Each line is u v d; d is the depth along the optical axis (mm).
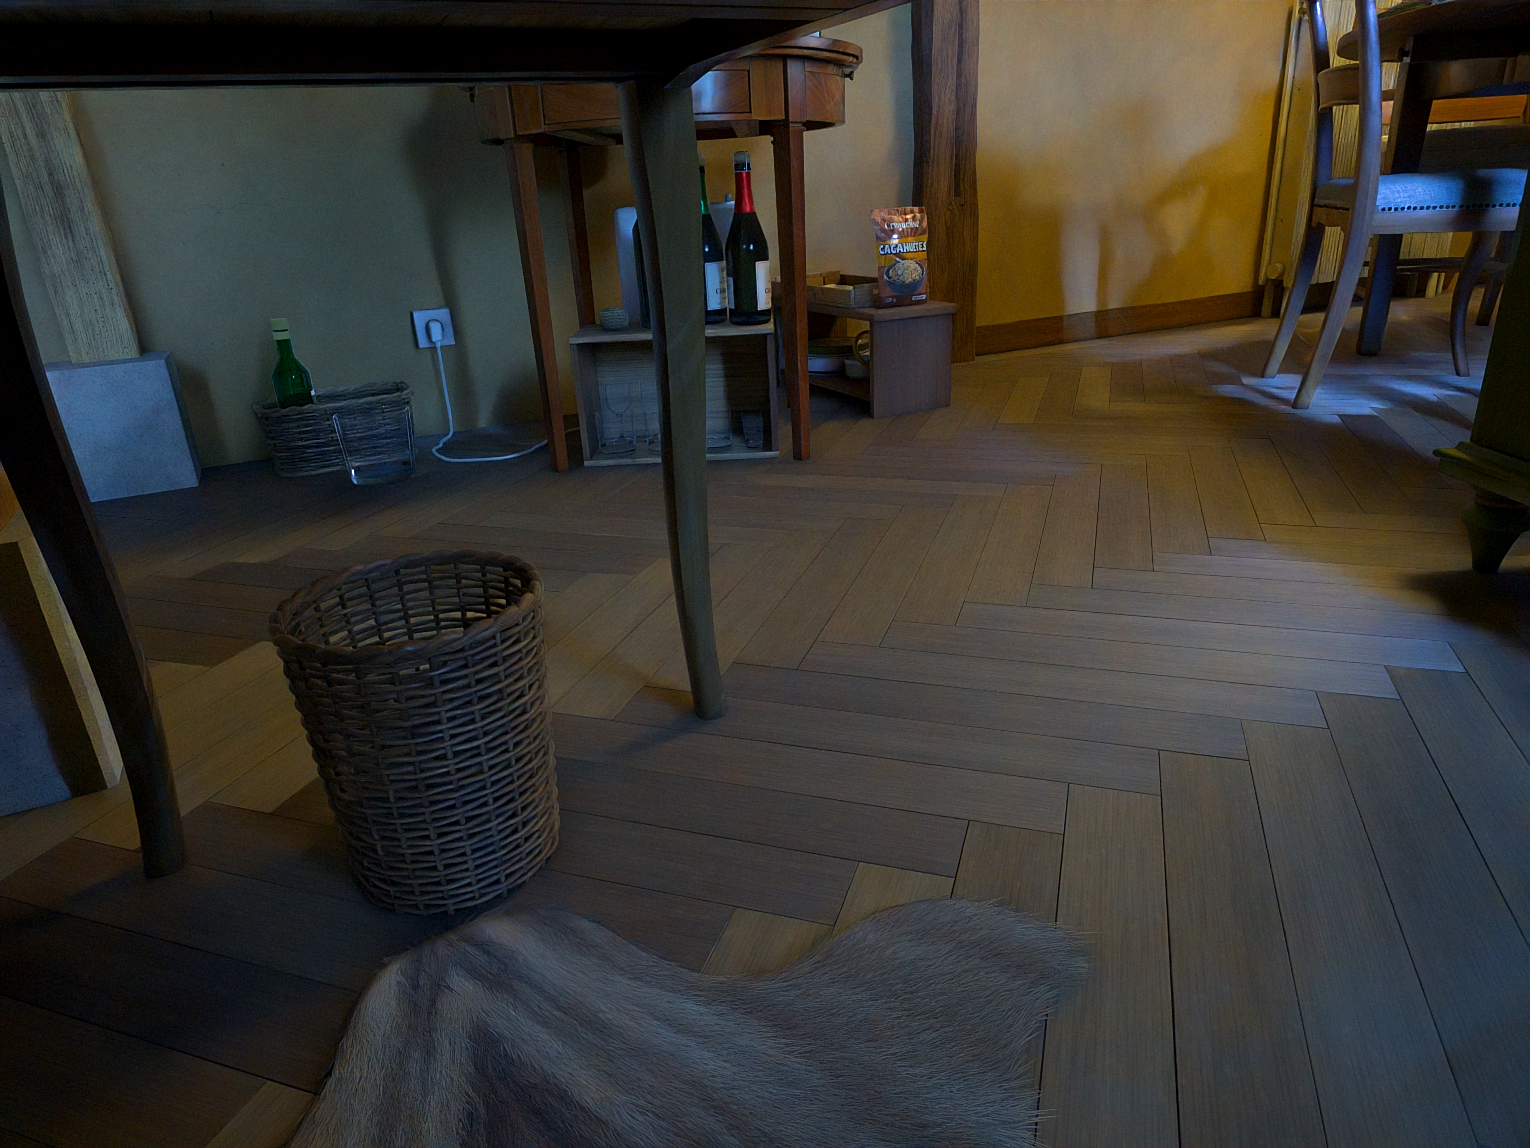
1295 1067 593
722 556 1472
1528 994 634
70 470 701
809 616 1252
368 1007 666
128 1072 635
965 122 2655
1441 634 1113
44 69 599
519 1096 594
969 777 899
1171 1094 581
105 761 949
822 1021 632
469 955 708
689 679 1008
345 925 756
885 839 821
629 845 831
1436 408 2089
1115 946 694
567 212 2250
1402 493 1580
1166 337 3126
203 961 727
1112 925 713
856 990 658
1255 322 3320
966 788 883
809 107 1748
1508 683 1004
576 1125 569
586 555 1508
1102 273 3103
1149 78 2949
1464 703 973
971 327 2866
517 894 780
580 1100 589
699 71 747
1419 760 886
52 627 891
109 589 727
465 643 676
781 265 2296
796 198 1775
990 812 848
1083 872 769
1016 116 2789
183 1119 600
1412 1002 634
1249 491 1631
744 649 1172
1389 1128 552
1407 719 951
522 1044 630
